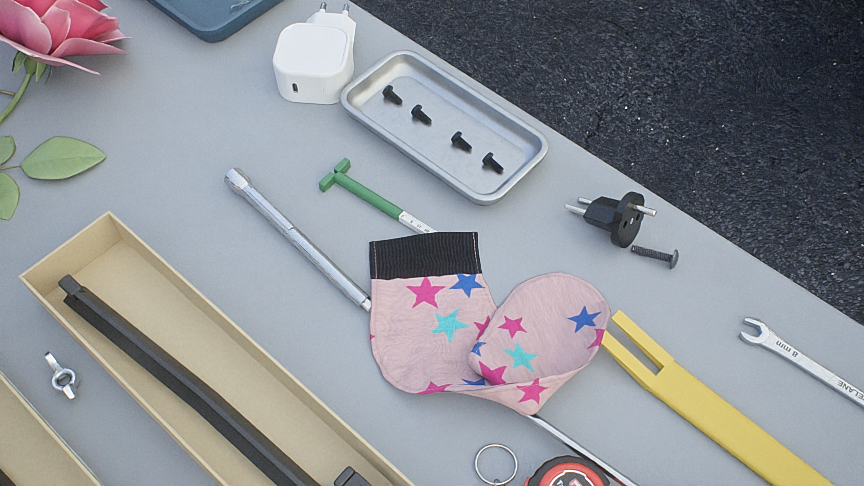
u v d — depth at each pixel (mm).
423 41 1732
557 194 586
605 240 565
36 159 592
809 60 1712
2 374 473
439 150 603
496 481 471
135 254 552
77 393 498
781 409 497
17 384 501
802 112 1630
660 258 549
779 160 1561
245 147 608
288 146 609
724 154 1568
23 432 482
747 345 521
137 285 539
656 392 497
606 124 1607
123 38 629
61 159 591
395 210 567
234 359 510
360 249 559
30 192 583
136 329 512
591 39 1740
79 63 654
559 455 480
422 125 616
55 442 479
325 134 616
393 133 612
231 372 505
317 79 610
